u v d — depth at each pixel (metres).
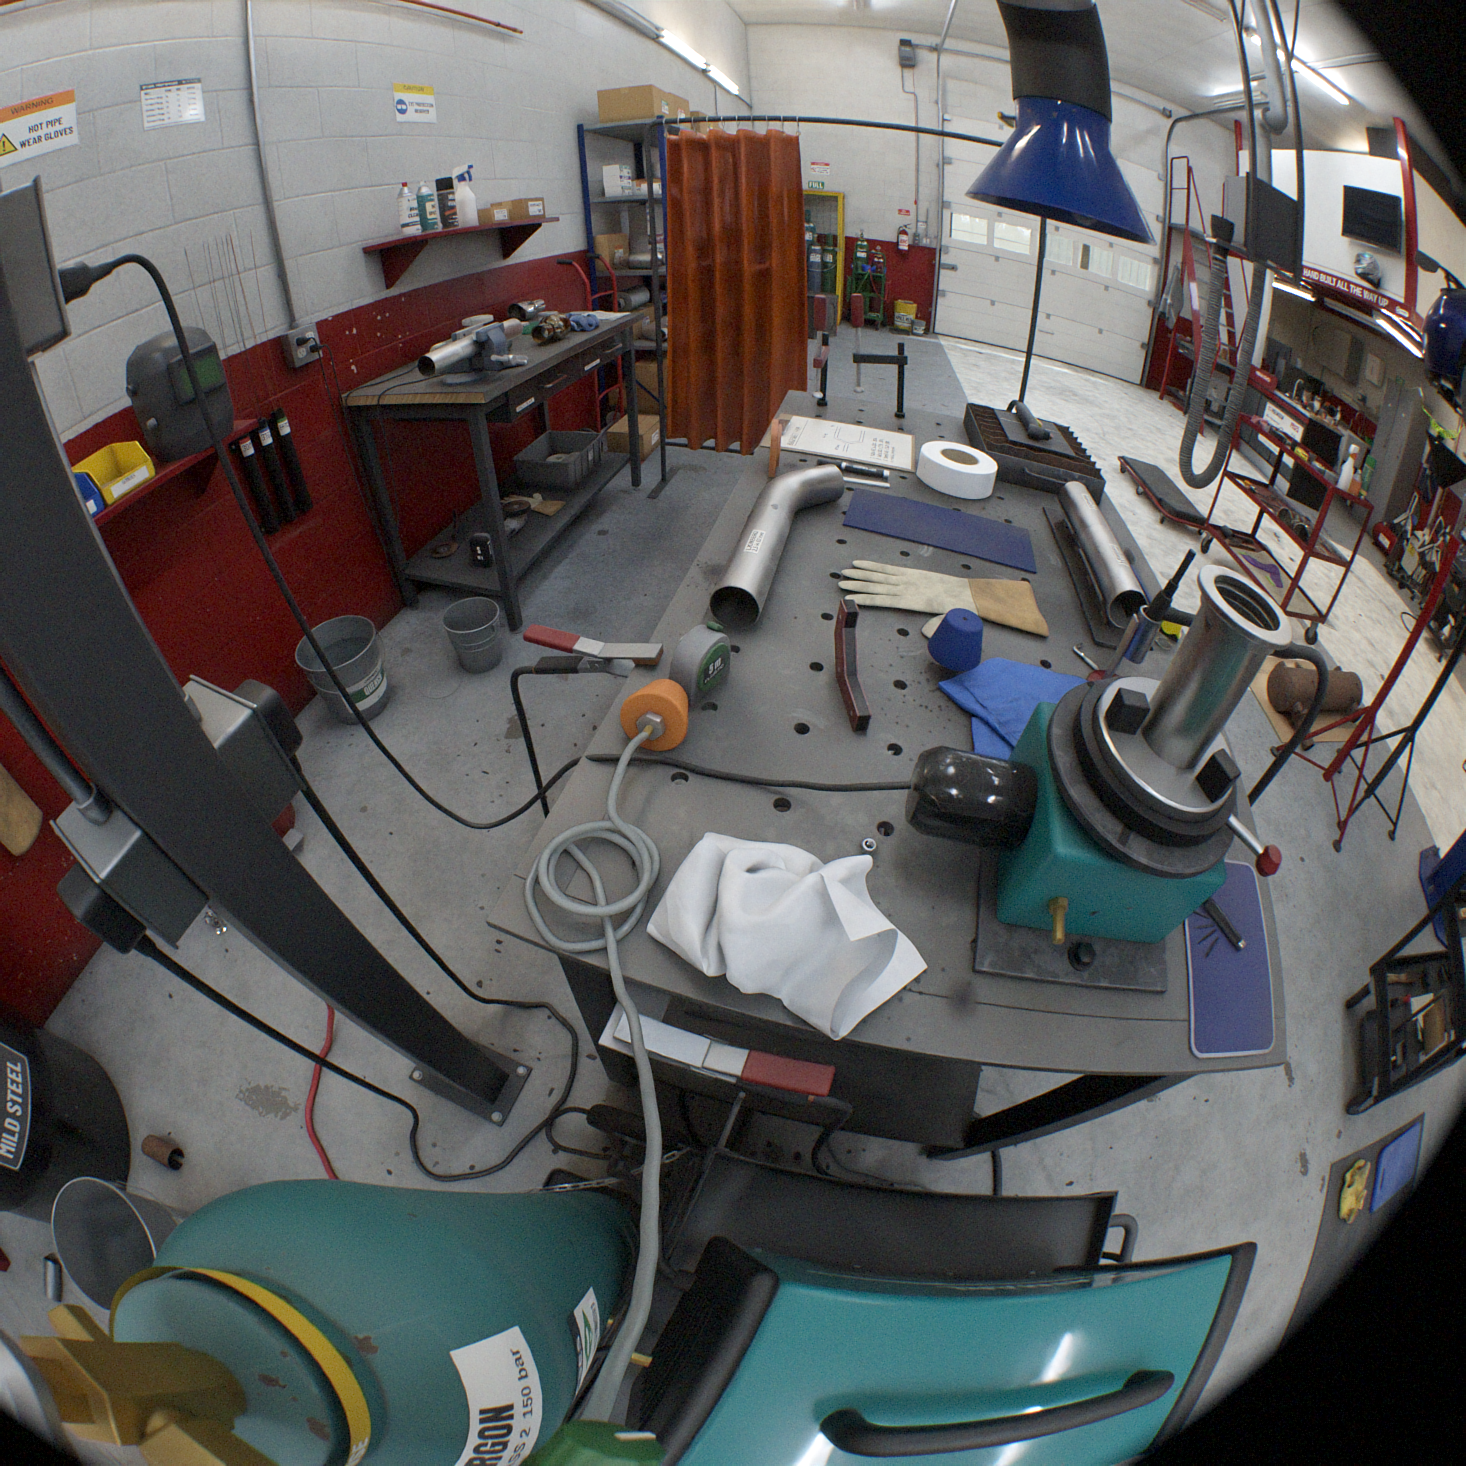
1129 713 0.319
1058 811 0.355
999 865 0.433
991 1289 0.181
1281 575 1.873
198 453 1.162
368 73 1.340
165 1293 0.065
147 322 1.097
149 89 0.753
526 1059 1.083
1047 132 0.446
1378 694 0.827
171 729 0.334
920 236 5.861
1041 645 0.665
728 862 0.407
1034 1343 0.106
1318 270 1.865
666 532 2.689
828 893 0.382
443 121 1.746
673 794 0.556
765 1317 0.182
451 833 1.555
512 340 2.173
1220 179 3.036
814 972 0.384
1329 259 1.630
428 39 1.468
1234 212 1.316
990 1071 0.912
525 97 2.102
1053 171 0.457
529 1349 0.106
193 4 0.676
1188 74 1.887
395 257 1.756
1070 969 0.353
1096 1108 0.412
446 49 1.568
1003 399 4.323
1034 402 4.327
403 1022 0.655
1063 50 0.341
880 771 0.551
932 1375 0.116
